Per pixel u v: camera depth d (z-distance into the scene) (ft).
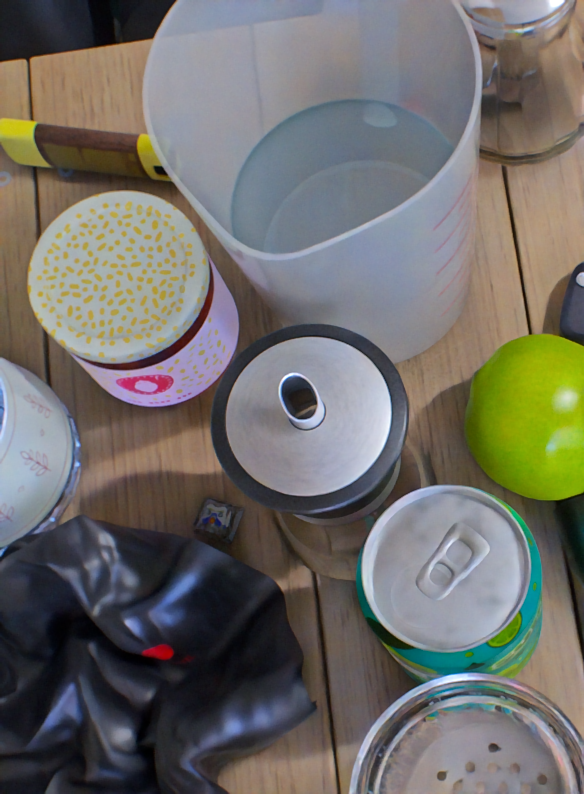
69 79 2.202
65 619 1.933
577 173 2.125
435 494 1.626
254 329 2.076
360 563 1.624
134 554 1.865
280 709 1.739
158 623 1.838
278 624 1.849
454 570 1.593
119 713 1.847
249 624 1.911
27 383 1.896
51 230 1.854
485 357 2.051
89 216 1.861
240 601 1.905
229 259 2.108
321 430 1.595
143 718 1.866
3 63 2.216
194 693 1.863
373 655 1.938
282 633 1.835
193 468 2.022
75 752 1.879
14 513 1.882
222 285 1.955
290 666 1.766
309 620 1.955
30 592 1.840
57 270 1.842
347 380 1.613
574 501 1.884
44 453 1.888
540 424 1.801
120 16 2.689
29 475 1.865
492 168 2.133
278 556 1.981
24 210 2.144
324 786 1.893
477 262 2.092
